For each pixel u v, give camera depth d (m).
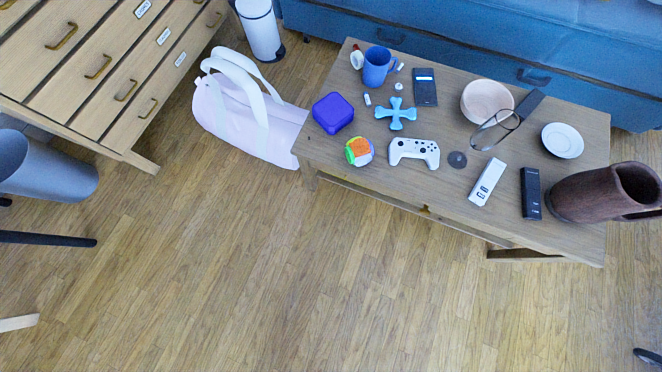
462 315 0.958
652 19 0.861
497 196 0.677
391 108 0.770
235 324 0.952
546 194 0.668
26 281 1.007
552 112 0.762
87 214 1.095
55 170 0.954
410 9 1.014
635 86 0.954
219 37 1.424
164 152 1.190
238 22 1.304
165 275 1.011
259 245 1.047
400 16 1.060
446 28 1.029
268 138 0.975
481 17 0.941
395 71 0.806
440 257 1.027
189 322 0.955
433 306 0.968
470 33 1.007
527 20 0.896
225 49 0.768
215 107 1.000
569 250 0.630
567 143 0.722
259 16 1.117
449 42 1.093
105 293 0.990
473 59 1.107
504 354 0.915
